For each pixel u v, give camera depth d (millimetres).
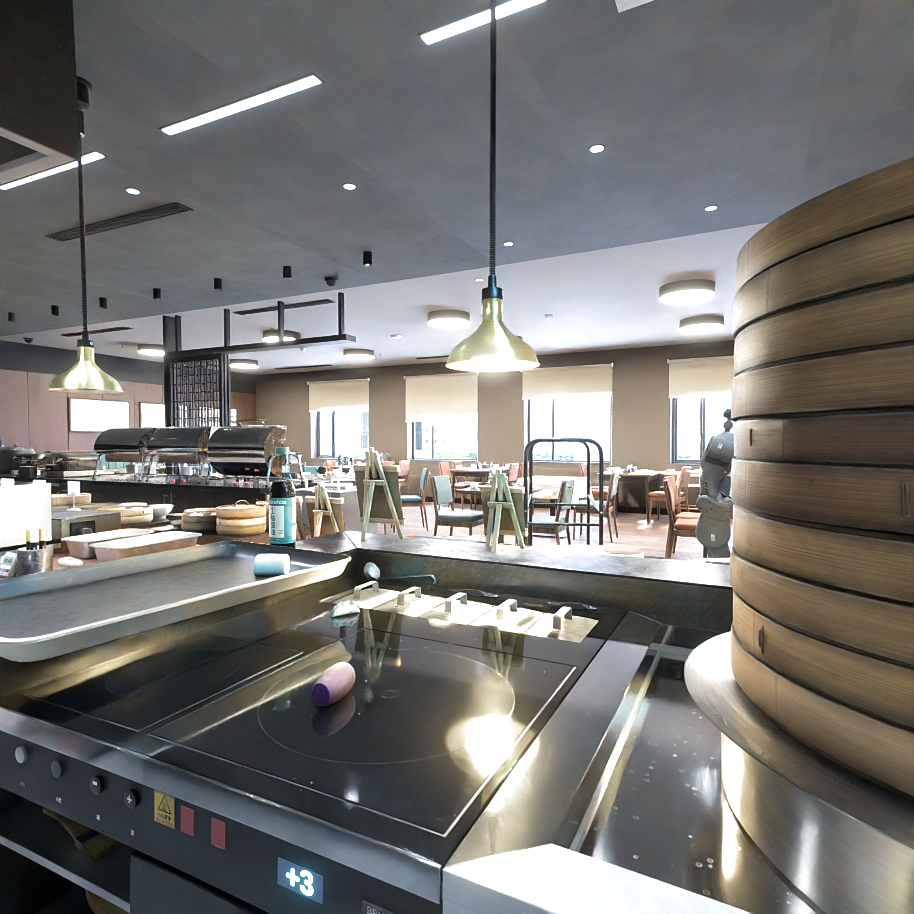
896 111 2949
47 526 2064
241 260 5224
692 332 8685
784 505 548
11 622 902
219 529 2190
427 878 486
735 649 656
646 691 934
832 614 501
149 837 716
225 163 3424
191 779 615
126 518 2462
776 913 507
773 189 3800
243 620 1132
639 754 748
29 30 2056
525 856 493
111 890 805
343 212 4125
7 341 9553
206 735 694
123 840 739
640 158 3362
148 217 4227
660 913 438
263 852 632
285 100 2798
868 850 472
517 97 2768
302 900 608
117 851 879
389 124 2996
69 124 2164
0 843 977
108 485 5139
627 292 6337
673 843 588
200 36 2378
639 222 4328
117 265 5414
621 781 690
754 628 603
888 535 467
